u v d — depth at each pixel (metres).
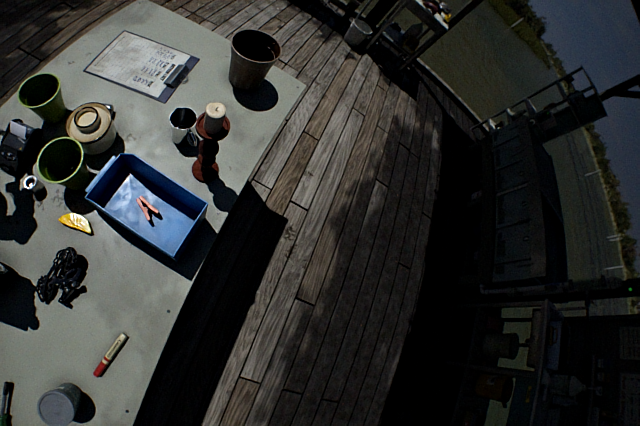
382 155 2.272
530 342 1.513
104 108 0.507
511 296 1.868
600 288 1.213
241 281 1.470
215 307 1.373
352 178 2.031
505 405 1.600
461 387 1.761
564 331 1.618
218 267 1.430
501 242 2.076
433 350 2.005
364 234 1.950
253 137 0.771
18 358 0.349
